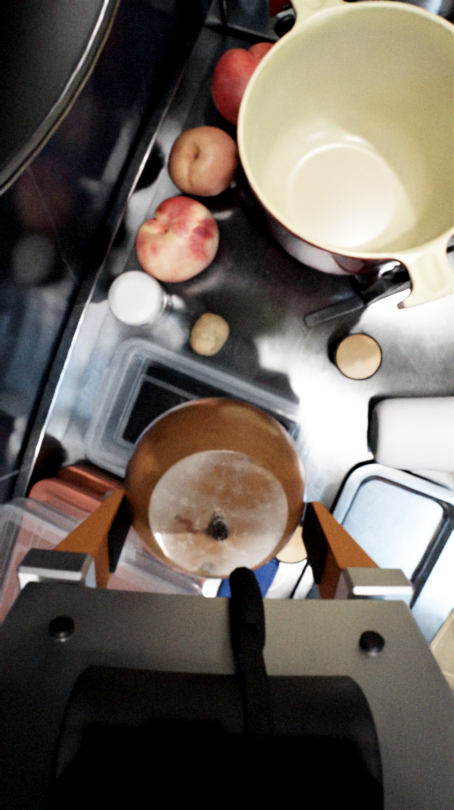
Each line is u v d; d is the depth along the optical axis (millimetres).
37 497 491
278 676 77
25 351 414
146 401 516
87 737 60
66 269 423
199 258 443
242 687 71
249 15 456
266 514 160
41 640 90
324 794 58
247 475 156
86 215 412
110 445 543
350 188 394
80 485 544
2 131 115
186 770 58
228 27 463
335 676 77
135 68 367
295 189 400
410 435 423
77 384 525
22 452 494
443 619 526
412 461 434
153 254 432
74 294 462
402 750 71
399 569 127
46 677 81
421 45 273
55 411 494
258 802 52
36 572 115
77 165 358
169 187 494
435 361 487
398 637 98
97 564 134
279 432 172
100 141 373
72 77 118
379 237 397
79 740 60
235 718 65
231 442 156
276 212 281
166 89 422
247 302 502
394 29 269
